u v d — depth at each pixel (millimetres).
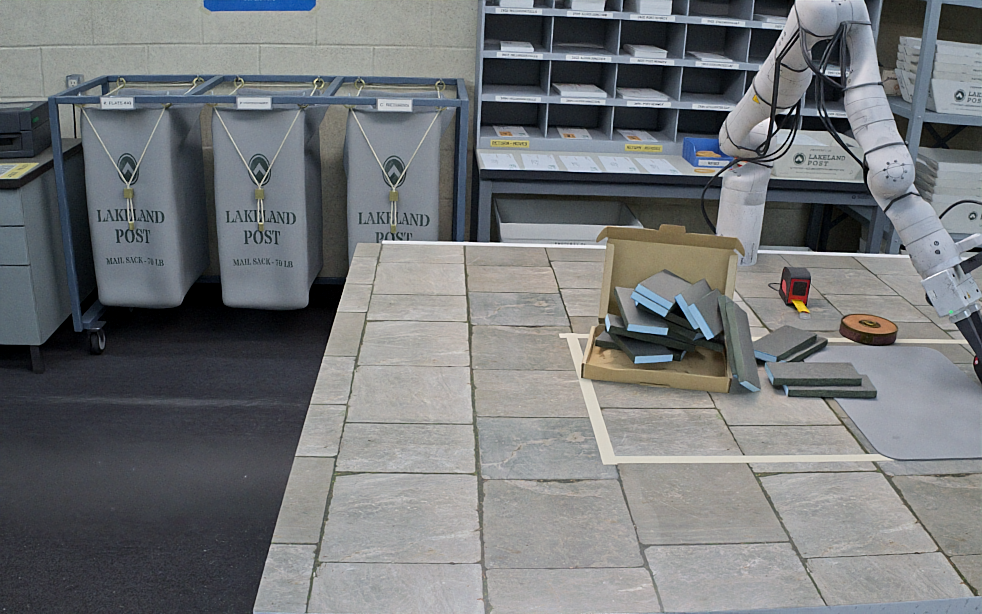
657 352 1440
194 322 3602
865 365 1526
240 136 3006
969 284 1483
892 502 1134
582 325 1647
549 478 1165
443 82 3411
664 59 3201
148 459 2632
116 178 3022
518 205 3491
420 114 3012
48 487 2454
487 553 1012
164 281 3149
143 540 2265
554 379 1435
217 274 3726
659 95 3322
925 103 3022
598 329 1575
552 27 3146
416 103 2943
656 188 3089
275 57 3408
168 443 2724
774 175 3112
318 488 1117
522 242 3210
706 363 1498
